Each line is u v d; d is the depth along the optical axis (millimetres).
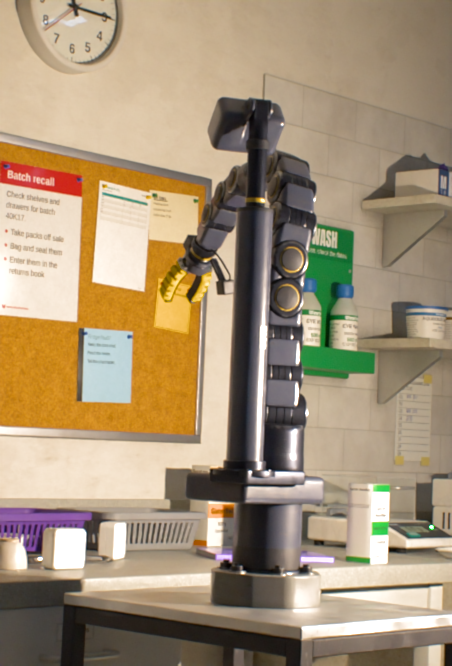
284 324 2305
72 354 3181
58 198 3161
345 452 3820
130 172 3310
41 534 2850
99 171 3246
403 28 4039
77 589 2401
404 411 3995
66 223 3175
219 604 2249
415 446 4025
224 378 3523
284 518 2269
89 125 3243
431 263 4095
